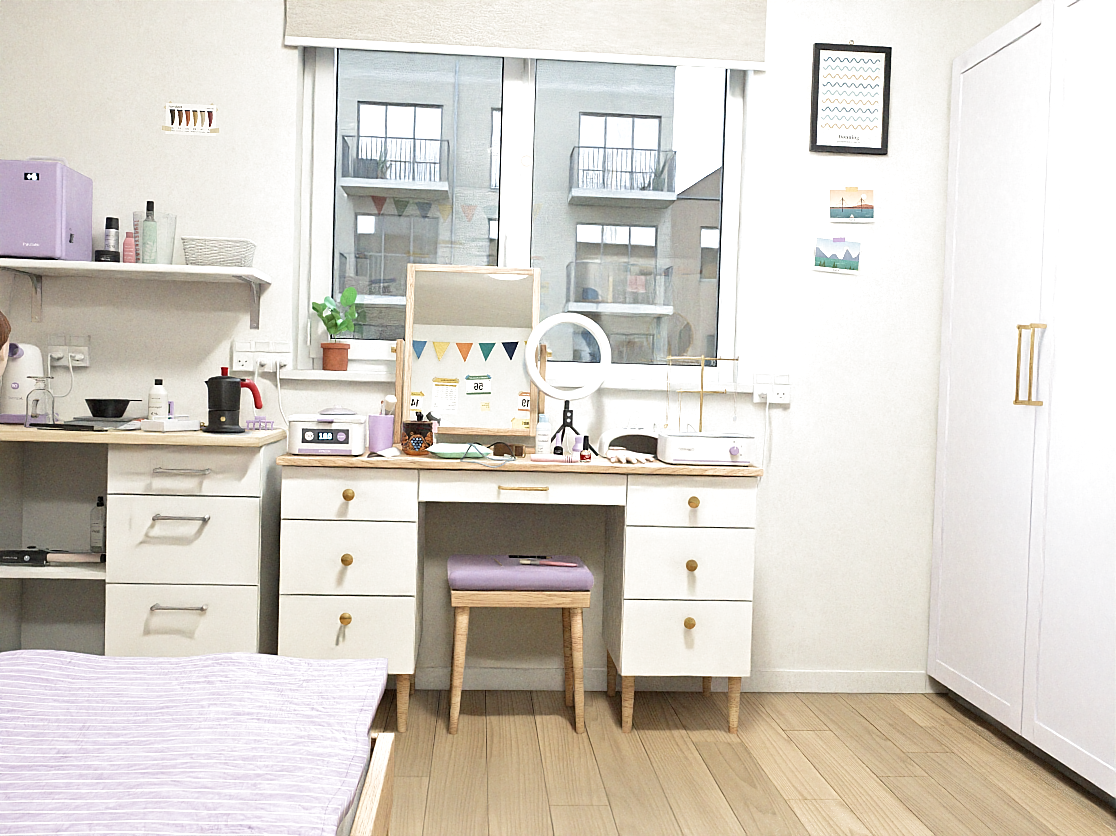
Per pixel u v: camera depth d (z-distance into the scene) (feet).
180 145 10.581
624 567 9.579
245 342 10.608
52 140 10.486
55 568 9.604
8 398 9.949
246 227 10.658
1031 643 9.197
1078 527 8.576
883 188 11.141
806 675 11.223
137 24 10.508
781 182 11.056
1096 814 8.203
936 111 11.155
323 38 10.569
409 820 7.710
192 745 4.560
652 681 11.099
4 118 10.444
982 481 10.224
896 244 11.173
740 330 11.230
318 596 9.352
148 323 10.618
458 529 10.928
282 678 5.601
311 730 4.828
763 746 9.521
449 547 10.927
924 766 9.137
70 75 10.477
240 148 10.626
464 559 10.094
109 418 10.017
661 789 8.442
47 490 10.556
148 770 4.276
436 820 7.724
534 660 11.036
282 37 10.619
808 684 11.229
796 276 11.103
